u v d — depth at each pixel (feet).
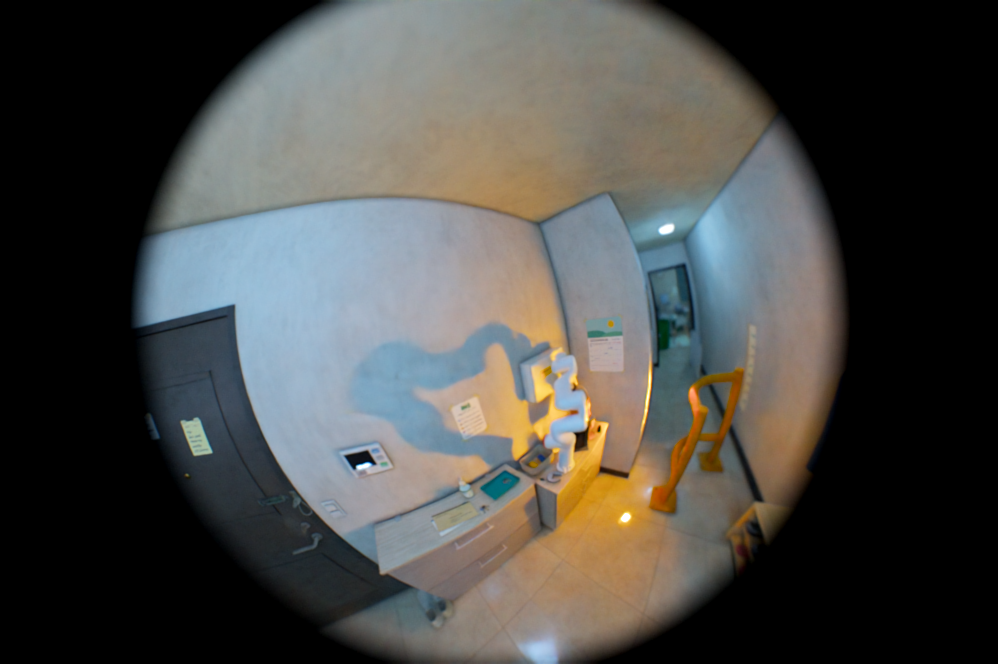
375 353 1.864
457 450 2.270
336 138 0.627
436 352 2.380
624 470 2.831
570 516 2.269
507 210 3.533
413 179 1.882
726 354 2.321
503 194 2.873
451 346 2.530
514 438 2.991
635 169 1.664
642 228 4.554
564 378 2.495
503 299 3.239
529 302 3.664
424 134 1.117
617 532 1.206
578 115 0.909
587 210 3.234
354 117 0.527
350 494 1.019
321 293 1.450
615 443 3.273
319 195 1.186
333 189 1.261
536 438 3.373
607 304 3.459
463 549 1.005
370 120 0.648
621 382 3.292
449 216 2.751
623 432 3.115
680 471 1.199
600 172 2.027
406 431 1.892
